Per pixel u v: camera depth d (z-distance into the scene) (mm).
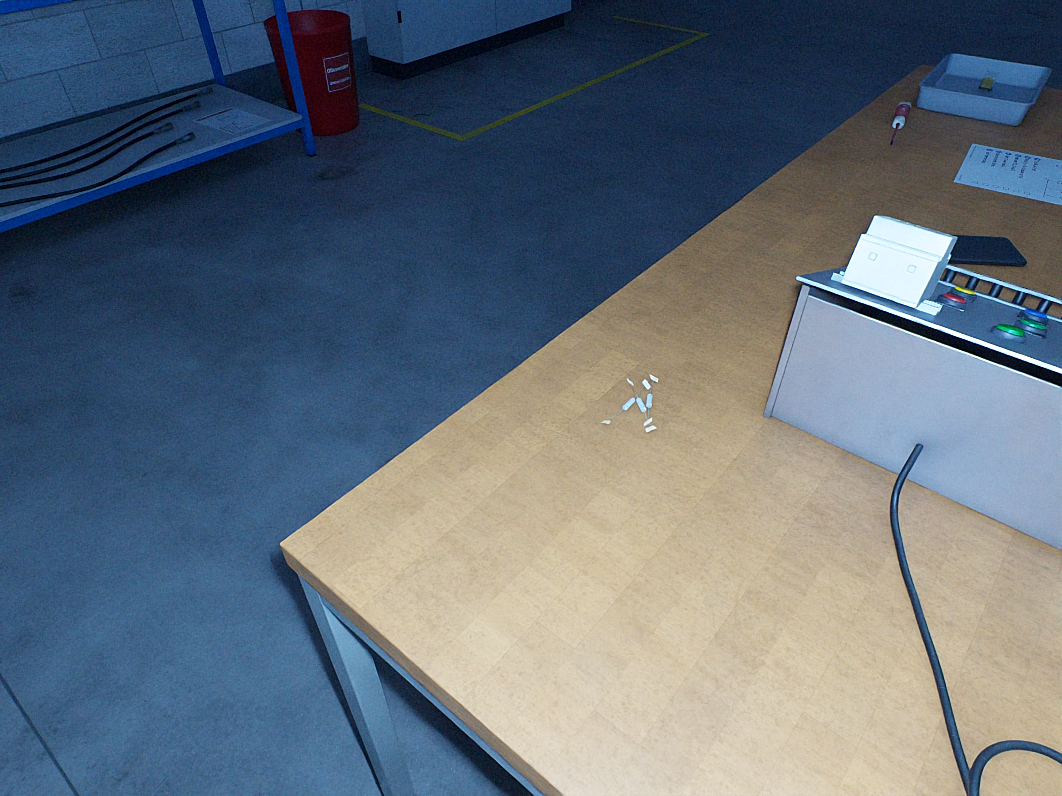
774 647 580
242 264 2563
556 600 615
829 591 620
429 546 660
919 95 1509
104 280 2487
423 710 1325
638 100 3848
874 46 4591
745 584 626
